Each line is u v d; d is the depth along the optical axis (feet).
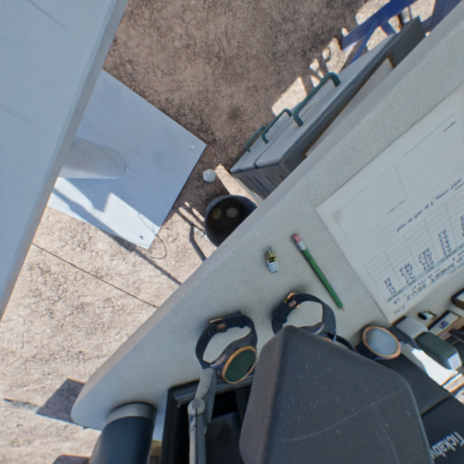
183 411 0.808
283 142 1.268
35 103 0.343
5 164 0.367
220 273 0.660
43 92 0.340
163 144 2.498
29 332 3.177
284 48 2.404
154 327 0.696
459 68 0.556
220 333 0.769
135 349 0.712
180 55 2.231
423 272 0.876
